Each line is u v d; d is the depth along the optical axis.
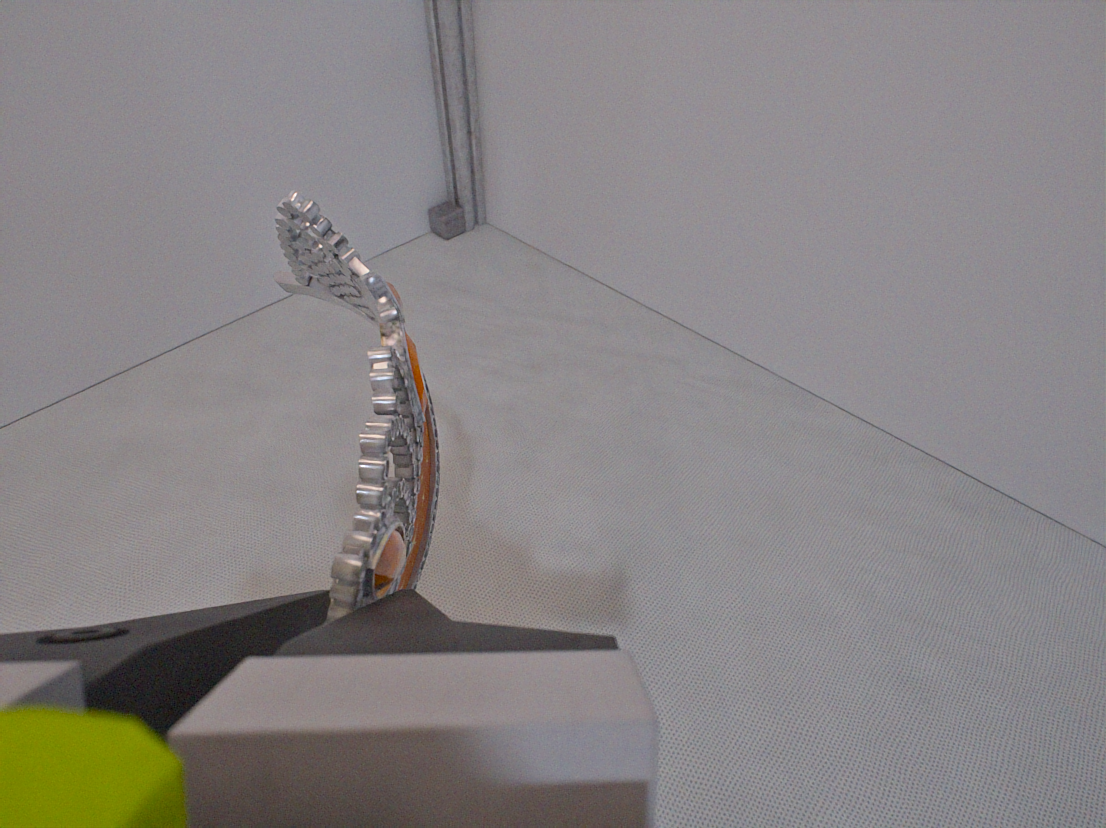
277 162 0.419
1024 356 0.318
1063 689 0.289
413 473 0.116
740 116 0.348
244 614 0.077
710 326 0.463
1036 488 0.356
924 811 0.250
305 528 0.334
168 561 0.316
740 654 0.294
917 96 0.283
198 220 0.399
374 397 0.095
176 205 0.383
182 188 0.381
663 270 0.463
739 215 0.387
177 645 0.061
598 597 0.312
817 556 0.336
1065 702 0.284
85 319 0.379
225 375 0.420
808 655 0.295
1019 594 0.324
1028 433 0.340
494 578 0.317
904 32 0.272
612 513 0.350
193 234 0.402
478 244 0.561
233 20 0.351
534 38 0.418
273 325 0.462
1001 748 0.269
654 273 0.471
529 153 0.490
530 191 0.517
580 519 0.346
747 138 0.353
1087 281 0.279
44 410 0.389
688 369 0.446
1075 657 0.300
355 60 0.422
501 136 0.501
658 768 0.257
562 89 0.427
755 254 0.396
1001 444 0.355
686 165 0.393
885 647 0.300
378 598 0.093
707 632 0.301
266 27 0.366
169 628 0.066
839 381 0.409
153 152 0.357
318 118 0.424
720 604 0.312
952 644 0.302
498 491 0.358
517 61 0.441
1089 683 0.291
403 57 0.449
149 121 0.347
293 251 0.151
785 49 0.311
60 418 0.385
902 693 0.284
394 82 0.455
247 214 0.423
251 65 0.372
